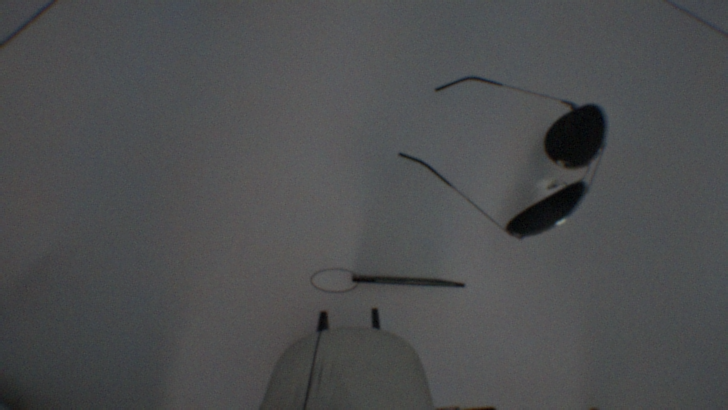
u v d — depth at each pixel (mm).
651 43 300
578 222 251
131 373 201
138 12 262
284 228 230
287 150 245
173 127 241
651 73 291
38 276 210
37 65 244
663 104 284
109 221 221
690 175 269
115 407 196
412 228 238
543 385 220
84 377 198
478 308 229
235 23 267
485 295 231
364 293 224
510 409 215
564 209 204
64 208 221
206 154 239
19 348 199
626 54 294
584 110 230
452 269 234
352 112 257
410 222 239
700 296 245
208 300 215
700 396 227
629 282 243
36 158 227
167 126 241
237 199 233
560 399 219
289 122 250
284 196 236
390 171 248
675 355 232
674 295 243
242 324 213
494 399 215
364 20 279
